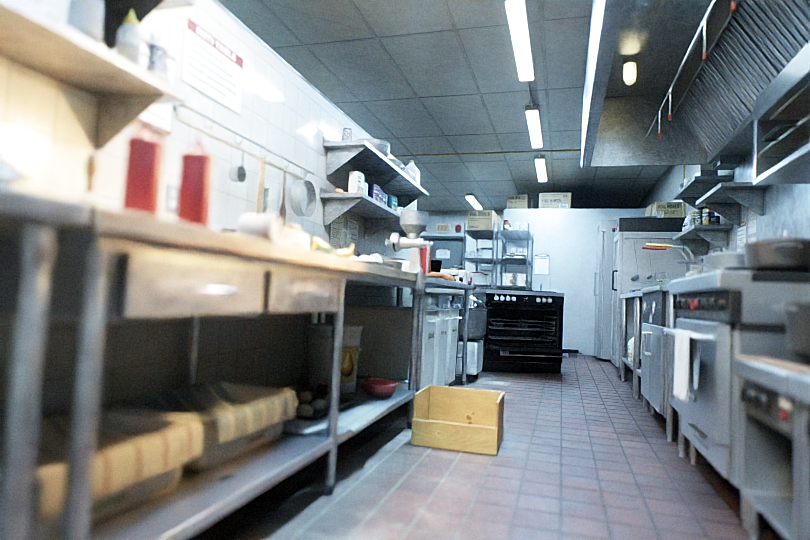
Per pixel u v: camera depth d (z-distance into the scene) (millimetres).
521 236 8113
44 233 863
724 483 2373
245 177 2509
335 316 2043
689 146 4497
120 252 1029
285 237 1827
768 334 1863
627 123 4649
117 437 1491
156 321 2110
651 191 8750
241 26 2598
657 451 2855
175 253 1146
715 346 1994
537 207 10811
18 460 839
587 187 8801
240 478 1531
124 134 1931
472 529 1774
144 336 2052
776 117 2615
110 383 1903
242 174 2514
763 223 3762
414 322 3121
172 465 1344
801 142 2465
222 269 1301
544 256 8505
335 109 3676
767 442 1795
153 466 1285
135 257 1036
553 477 2346
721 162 4177
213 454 1578
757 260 1974
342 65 4556
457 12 3631
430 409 3080
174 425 1470
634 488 2252
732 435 1928
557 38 3923
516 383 5032
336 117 3696
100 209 934
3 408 1539
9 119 1532
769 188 3671
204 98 2350
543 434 3112
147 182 1169
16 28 1336
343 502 1953
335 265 1905
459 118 5750
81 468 951
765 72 3058
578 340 8303
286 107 3036
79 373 957
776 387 1473
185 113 2236
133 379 2005
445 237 11680
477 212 7725
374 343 3423
